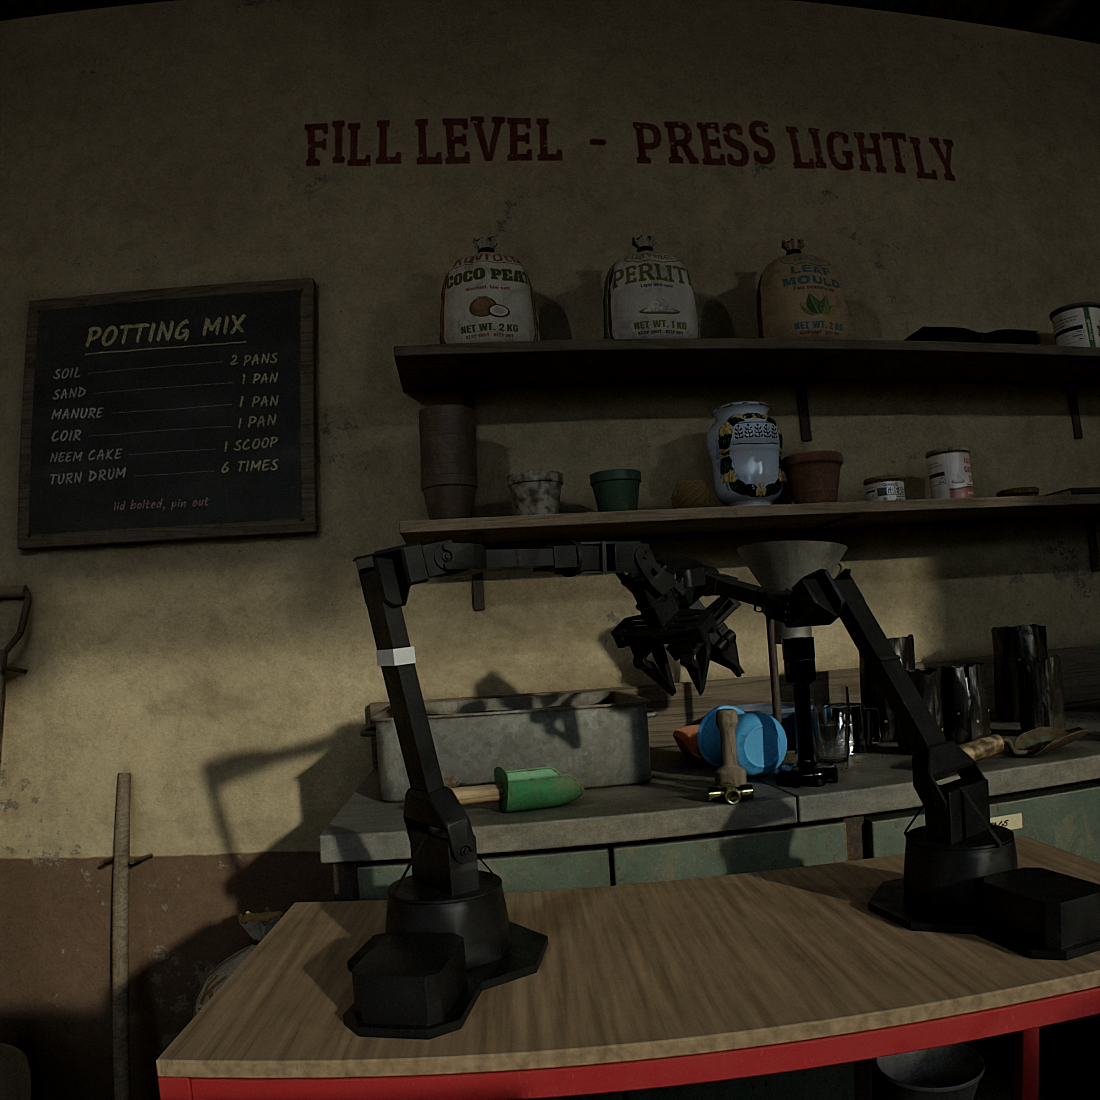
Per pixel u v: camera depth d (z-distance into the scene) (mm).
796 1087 1146
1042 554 2025
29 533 1747
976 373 1961
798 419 1991
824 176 2073
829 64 2117
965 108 2151
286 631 1818
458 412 1721
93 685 1760
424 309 1925
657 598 1103
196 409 1817
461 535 1711
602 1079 645
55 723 1742
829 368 1893
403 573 851
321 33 1976
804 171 2068
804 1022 657
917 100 2135
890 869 1068
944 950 772
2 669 1645
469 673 1850
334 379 1886
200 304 1842
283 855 1766
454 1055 643
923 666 1928
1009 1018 663
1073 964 692
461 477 1707
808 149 2077
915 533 1992
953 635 1976
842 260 2051
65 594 1773
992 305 2086
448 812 848
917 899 889
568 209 1988
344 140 1950
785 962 793
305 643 1820
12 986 1666
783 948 831
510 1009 731
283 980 812
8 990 1664
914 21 2169
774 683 1639
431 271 1936
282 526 1811
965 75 2165
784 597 1111
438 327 1924
